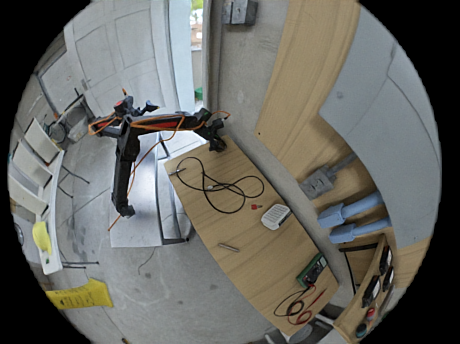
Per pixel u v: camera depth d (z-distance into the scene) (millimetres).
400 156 53
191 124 453
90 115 1676
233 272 390
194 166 613
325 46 115
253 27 219
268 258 422
